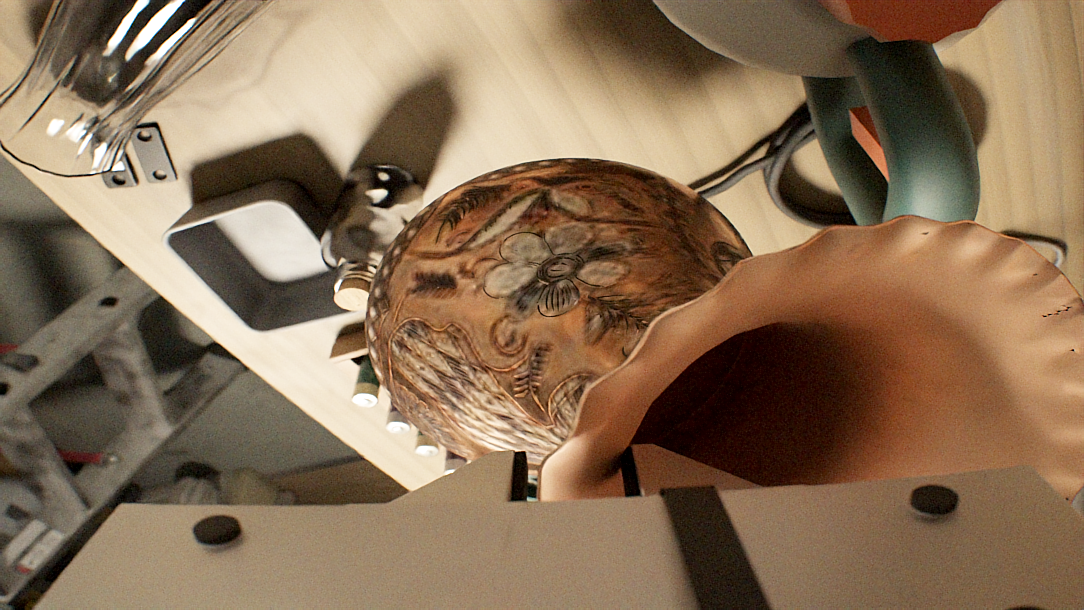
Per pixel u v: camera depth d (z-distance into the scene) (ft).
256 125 1.281
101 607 0.276
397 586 0.292
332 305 1.485
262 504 6.975
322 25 1.152
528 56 1.201
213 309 1.600
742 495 0.342
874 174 1.006
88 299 4.252
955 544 0.290
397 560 0.309
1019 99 1.246
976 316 0.533
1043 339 0.533
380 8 1.135
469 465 0.492
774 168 1.274
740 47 0.837
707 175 1.372
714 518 0.313
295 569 0.304
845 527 0.311
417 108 1.267
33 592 5.786
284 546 0.320
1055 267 0.490
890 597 0.264
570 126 1.297
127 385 4.726
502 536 0.323
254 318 1.503
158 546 0.319
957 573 0.273
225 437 6.705
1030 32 1.150
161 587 0.291
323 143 1.312
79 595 0.283
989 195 1.402
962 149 0.736
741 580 0.261
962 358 0.569
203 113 1.259
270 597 0.286
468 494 0.443
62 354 3.887
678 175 1.372
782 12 0.747
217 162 1.333
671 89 1.246
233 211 1.276
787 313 0.525
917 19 0.635
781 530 0.313
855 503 0.327
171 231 1.304
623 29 1.168
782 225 1.457
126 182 1.342
